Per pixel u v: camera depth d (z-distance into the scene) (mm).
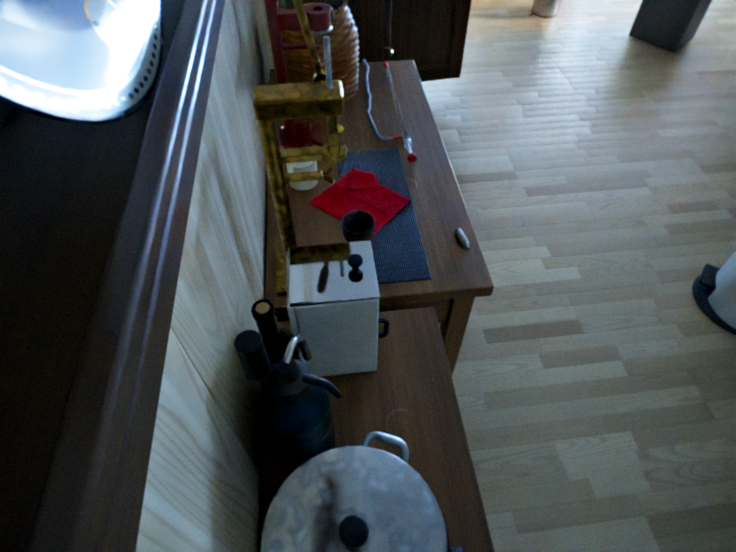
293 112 738
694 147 2749
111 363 135
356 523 503
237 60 981
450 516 762
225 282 690
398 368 926
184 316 489
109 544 119
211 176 664
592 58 3394
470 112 2973
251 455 756
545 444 1692
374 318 774
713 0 4030
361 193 1227
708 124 2892
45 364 148
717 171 2615
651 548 1483
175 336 457
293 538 526
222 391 614
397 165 1302
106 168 208
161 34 272
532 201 2470
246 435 734
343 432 848
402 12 2584
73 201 195
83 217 189
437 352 947
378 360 937
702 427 1723
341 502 544
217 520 535
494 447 1687
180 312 478
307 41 732
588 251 2255
